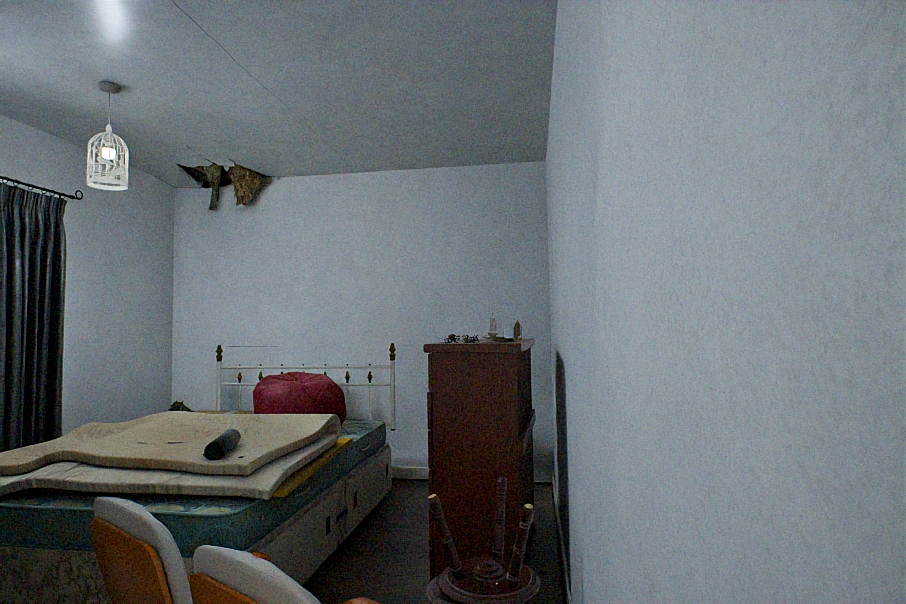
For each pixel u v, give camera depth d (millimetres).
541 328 3945
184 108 2965
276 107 2972
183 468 2015
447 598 1657
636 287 629
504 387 2186
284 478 2051
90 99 2833
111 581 1158
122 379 3849
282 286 4270
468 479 2197
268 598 770
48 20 2114
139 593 1060
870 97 191
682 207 430
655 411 545
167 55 2396
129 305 3933
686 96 412
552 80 2627
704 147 373
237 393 4278
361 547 2796
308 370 4199
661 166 496
